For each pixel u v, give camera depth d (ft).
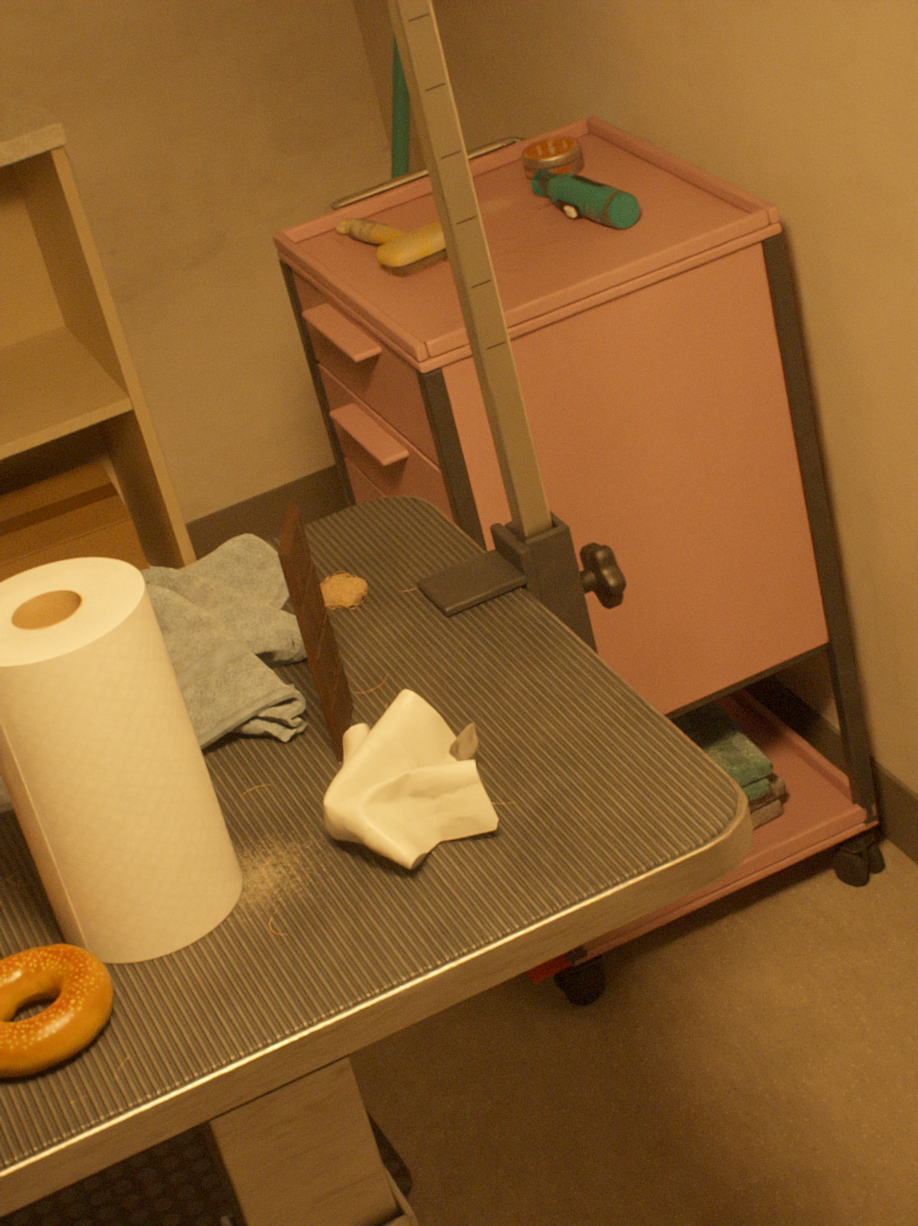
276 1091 5.900
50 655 4.679
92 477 11.474
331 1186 6.089
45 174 10.346
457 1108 8.565
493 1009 8.988
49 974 4.926
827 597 8.507
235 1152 5.923
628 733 5.373
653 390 7.903
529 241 8.164
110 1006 4.858
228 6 11.273
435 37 5.429
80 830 4.876
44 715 4.733
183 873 4.991
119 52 11.152
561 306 7.618
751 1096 8.286
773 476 8.234
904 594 8.367
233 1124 5.887
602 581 6.171
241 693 5.691
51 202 10.489
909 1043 8.337
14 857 5.497
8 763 4.854
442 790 5.097
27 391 10.915
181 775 4.939
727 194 8.028
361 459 8.744
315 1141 6.011
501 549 6.126
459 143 5.554
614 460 7.950
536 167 8.572
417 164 11.561
